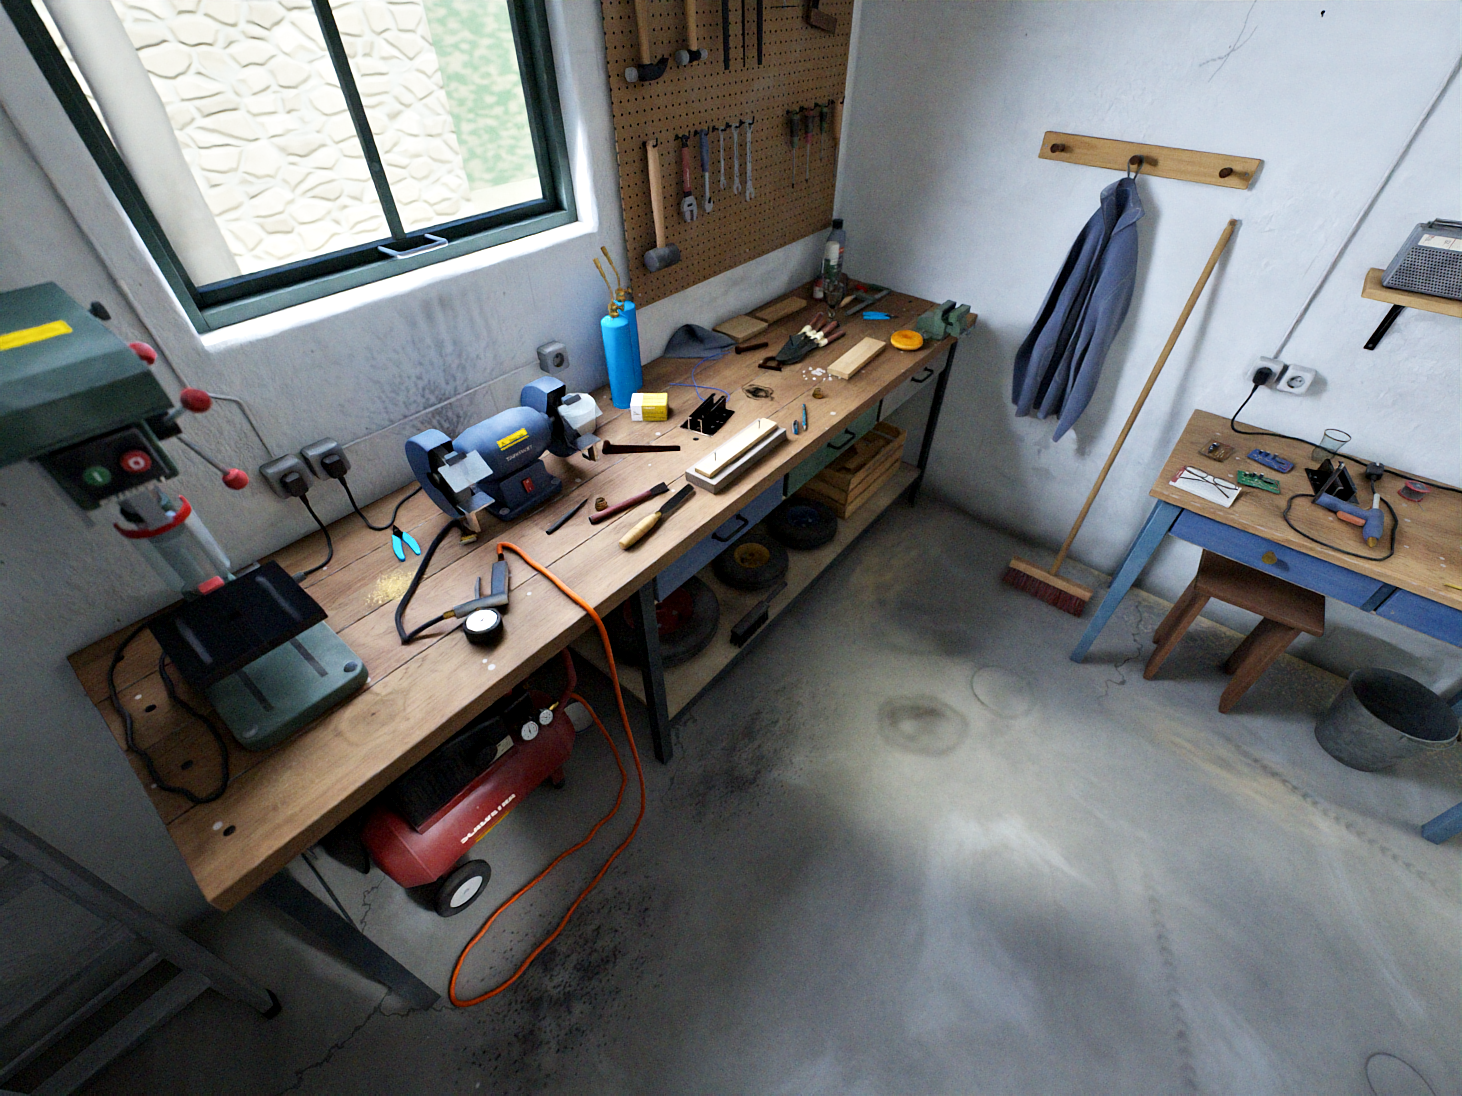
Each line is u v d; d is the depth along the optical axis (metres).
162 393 0.750
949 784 1.900
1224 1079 1.404
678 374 1.926
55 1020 1.428
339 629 1.190
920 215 2.271
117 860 1.380
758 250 2.141
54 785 1.223
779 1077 1.400
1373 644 2.082
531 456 1.409
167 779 0.972
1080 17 1.727
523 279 1.532
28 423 0.674
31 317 0.794
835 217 2.457
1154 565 2.410
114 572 1.150
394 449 1.464
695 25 1.523
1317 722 2.065
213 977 1.334
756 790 1.882
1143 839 1.786
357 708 1.066
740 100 1.790
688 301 2.019
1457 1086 1.398
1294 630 1.820
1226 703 2.060
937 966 1.557
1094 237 1.899
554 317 1.649
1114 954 1.579
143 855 1.420
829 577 2.531
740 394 1.841
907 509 2.847
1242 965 1.564
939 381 2.474
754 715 2.068
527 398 1.466
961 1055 1.431
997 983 1.532
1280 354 1.839
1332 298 1.708
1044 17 1.774
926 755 1.969
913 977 1.540
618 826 1.801
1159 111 1.728
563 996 1.505
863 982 1.531
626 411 1.771
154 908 1.497
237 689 1.054
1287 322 1.792
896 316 2.237
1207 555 1.985
